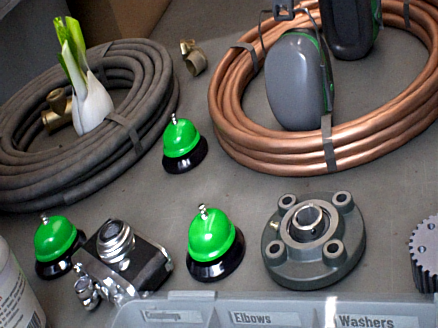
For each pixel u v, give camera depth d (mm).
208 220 623
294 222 591
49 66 1590
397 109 656
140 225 747
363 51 835
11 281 588
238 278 616
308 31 721
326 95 722
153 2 1994
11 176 850
